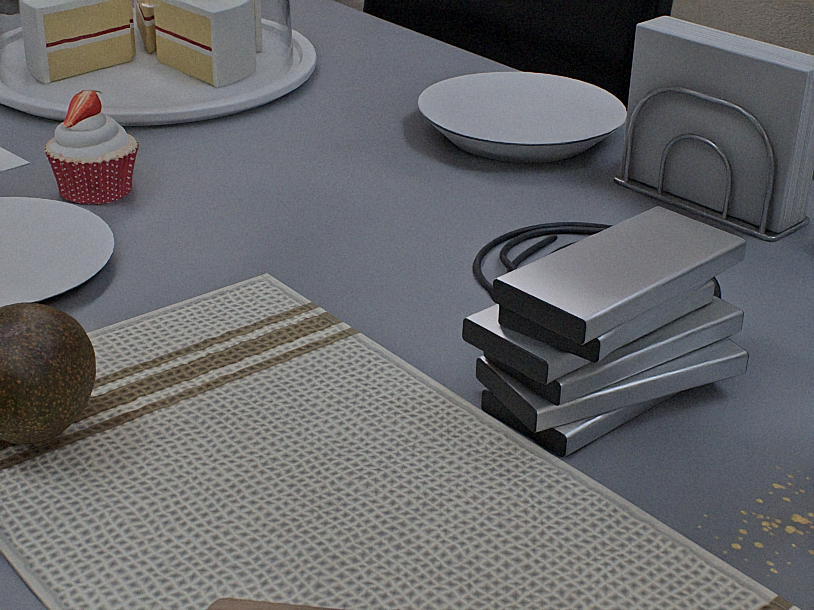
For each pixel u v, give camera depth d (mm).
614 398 724
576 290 694
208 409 745
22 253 913
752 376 794
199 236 948
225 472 692
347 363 792
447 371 792
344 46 1348
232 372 781
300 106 1189
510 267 895
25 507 663
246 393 761
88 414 738
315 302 864
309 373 781
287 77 1210
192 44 1201
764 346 827
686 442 731
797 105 917
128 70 1233
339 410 747
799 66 913
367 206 1000
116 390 760
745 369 765
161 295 868
